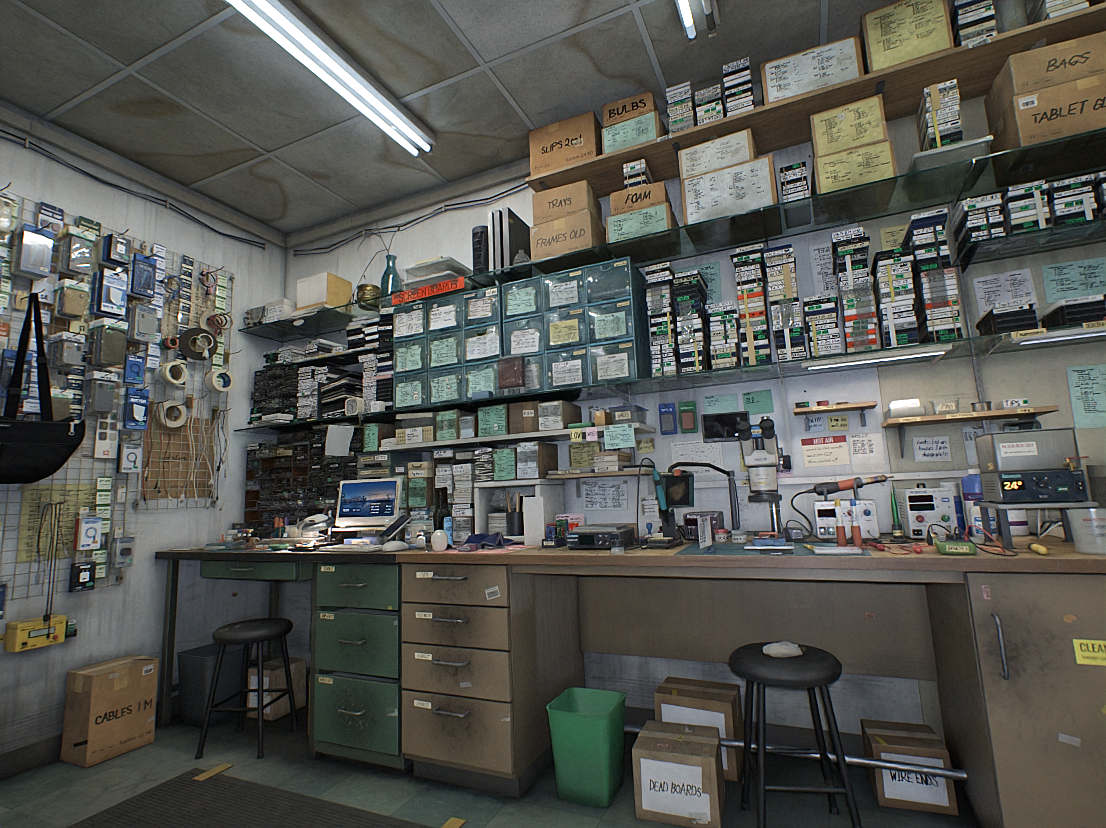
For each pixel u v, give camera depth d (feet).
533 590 6.416
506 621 5.853
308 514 9.121
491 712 5.802
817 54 6.395
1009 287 6.114
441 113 7.884
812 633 6.365
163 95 7.319
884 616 6.097
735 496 6.907
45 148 7.644
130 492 8.180
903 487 6.309
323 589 6.982
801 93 6.411
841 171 6.146
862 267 6.160
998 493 4.785
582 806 5.542
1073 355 5.819
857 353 5.783
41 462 6.743
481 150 8.765
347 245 10.458
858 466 6.517
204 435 8.871
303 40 6.213
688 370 6.726
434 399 8.172
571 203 7.562
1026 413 5.523
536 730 6.155
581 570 5.658
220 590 9.261
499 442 7.952
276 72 7.010
